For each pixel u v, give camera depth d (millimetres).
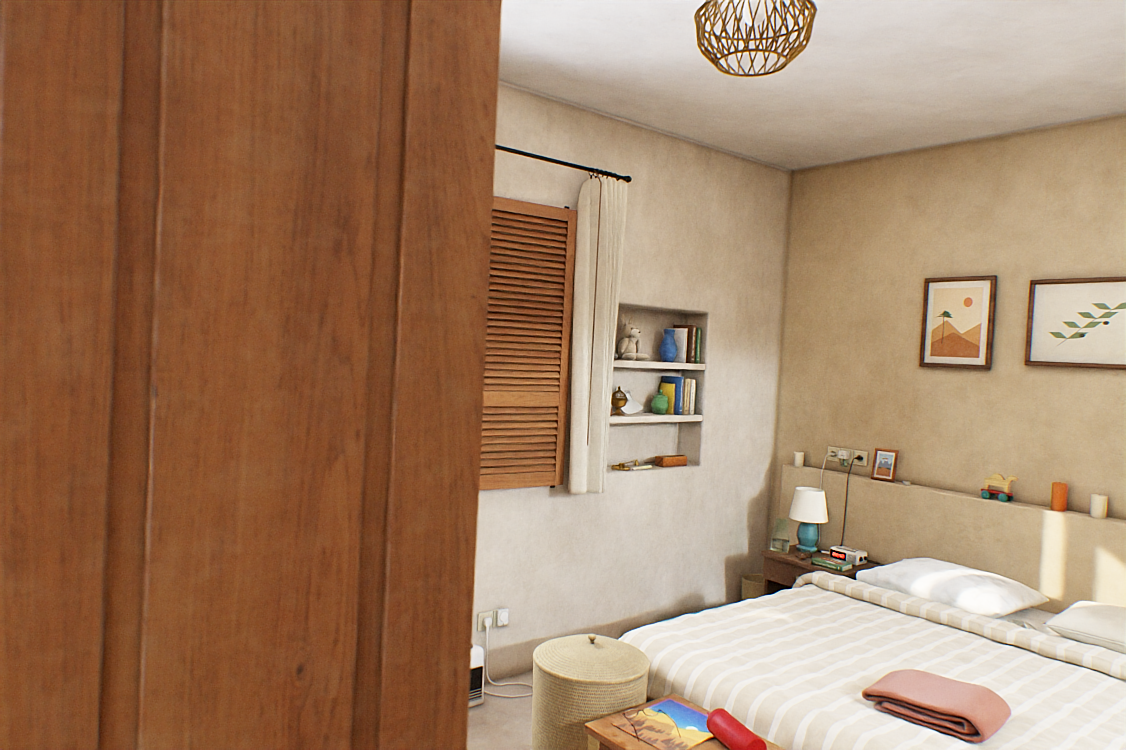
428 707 855
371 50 774
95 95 629
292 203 734
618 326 4405
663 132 4255
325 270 757
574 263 3919
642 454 4582
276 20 716
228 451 710
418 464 830
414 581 835
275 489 739
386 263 803
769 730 2401
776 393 5027
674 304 4390
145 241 664
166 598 685
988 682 2676
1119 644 3067
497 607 3739
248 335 715
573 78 3498
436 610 854
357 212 774
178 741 698
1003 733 2307
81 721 648
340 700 792
